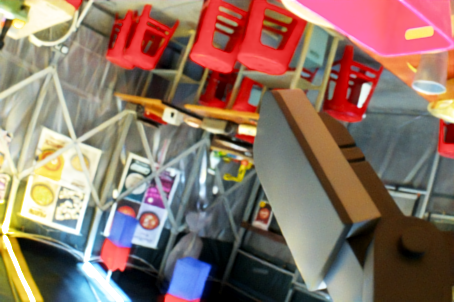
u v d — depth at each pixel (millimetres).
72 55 5277
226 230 7041
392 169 4131
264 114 89
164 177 4497
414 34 723
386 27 562
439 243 54
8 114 4595
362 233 61
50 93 5025
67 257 3633
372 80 3071
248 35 2422
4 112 4559
